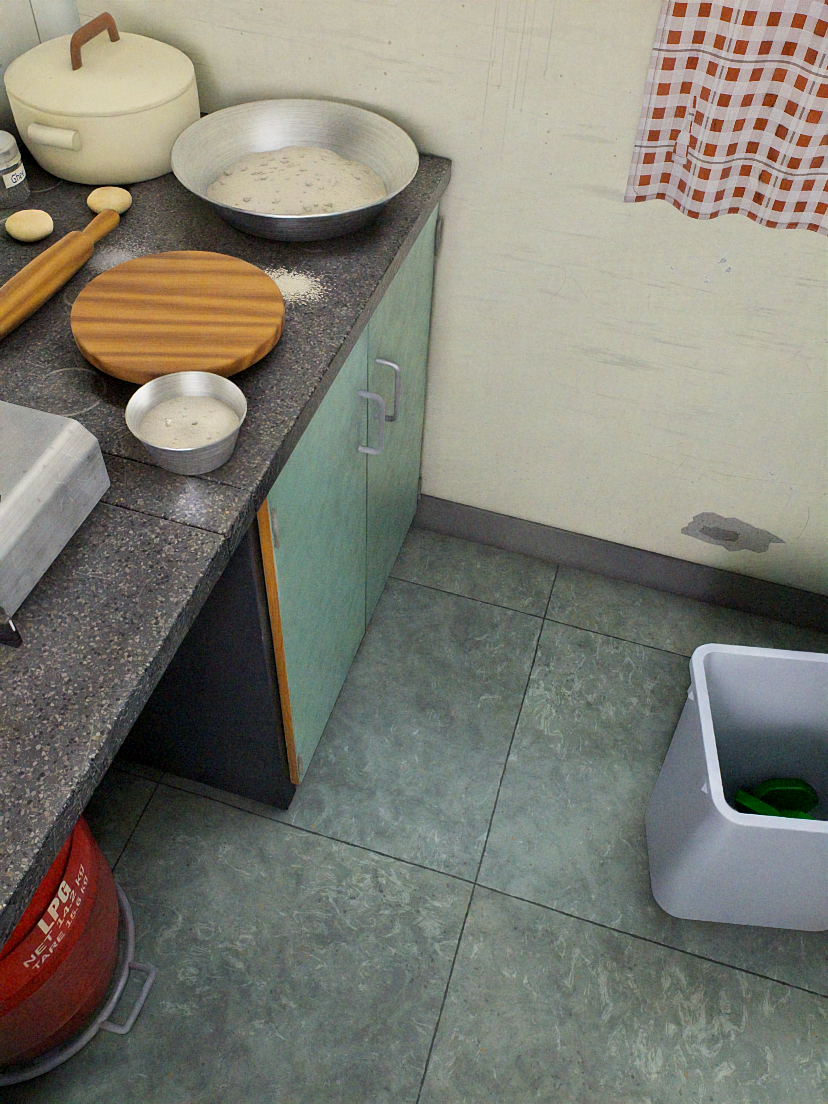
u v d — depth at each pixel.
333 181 1.202
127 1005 1.315
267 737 1.335
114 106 1.147
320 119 1.295
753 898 1.325
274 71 1.323
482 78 1.243
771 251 1.298
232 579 1.057
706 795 1.179
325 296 1.086
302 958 1.368
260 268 1.118
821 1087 1.287
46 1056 1.205
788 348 1.400
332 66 1.292
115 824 1.491
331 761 1.583
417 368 1.525
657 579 1.844
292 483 1.021
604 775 1.589
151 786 1.537
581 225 1.355
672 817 1.345
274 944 1.379
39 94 1.150
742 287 1.350
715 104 1.100
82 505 0.794
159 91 1.176
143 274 1.025
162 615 0.769
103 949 1.142
